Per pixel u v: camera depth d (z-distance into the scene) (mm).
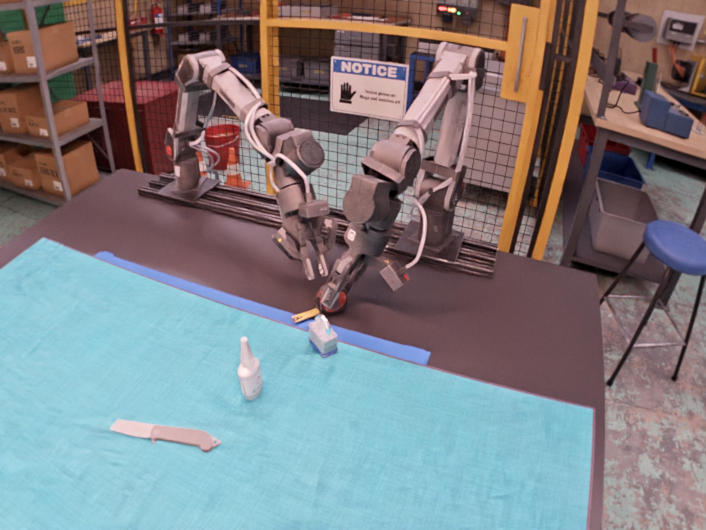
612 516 1209
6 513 480
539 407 691
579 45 1562
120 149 2900
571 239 2161
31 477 529
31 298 861
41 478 531
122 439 613
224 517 529
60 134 2456
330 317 867
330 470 602
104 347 767
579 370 756
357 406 697
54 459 561
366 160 752
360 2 4782
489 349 804
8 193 3023
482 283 964
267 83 2143
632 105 2123
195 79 938
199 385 716
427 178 968
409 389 727
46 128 2378
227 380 729
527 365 770
